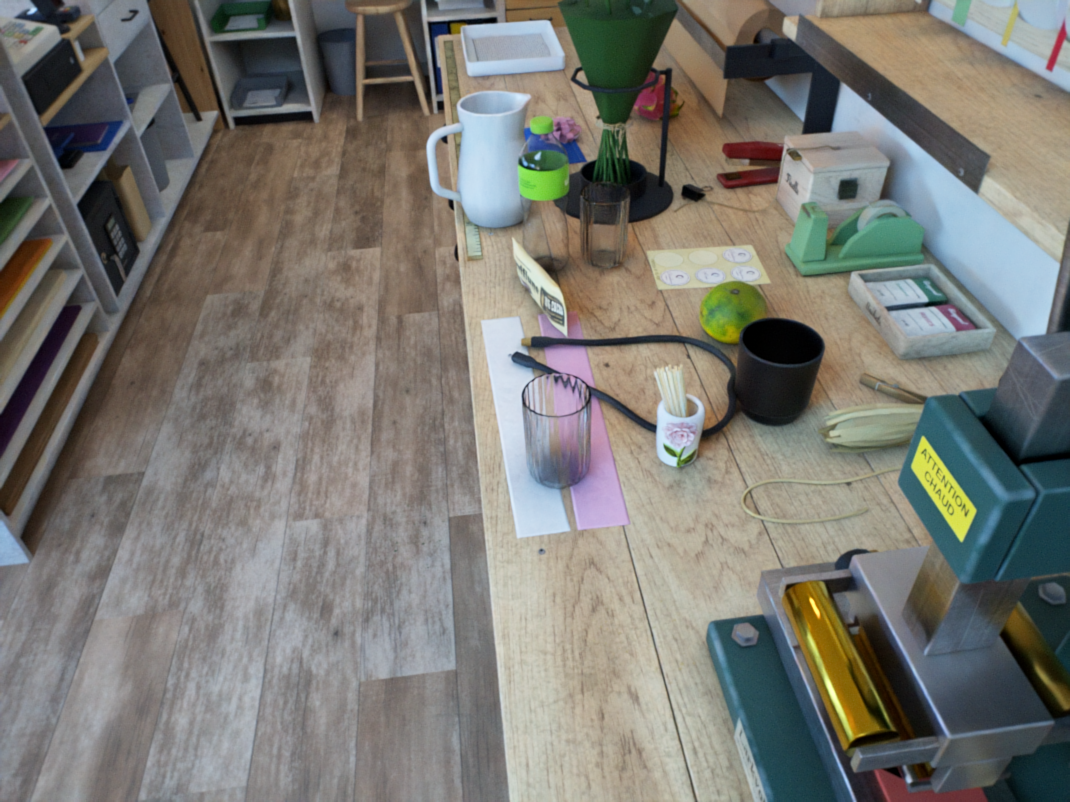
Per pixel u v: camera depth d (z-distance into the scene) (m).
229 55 3.970
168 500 2.043
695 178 1.320
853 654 0.473
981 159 0.699
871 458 0.820
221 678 1.657
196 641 1.726
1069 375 0.332
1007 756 0.451
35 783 1.503
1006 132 0.766
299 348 2.522
